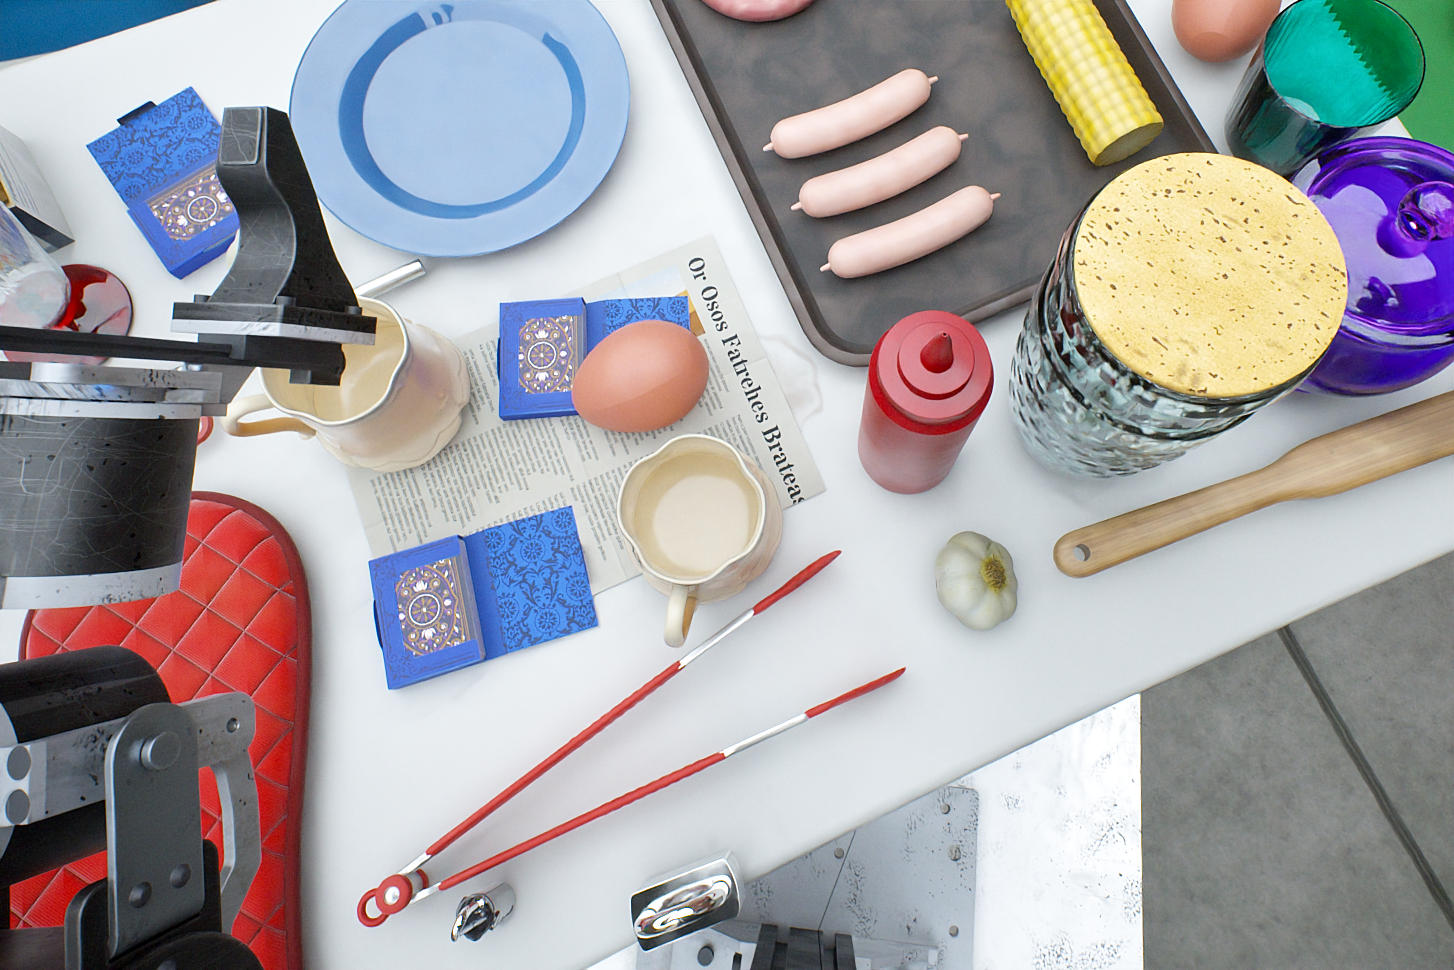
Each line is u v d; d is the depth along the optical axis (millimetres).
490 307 686
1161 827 1262
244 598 609
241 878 361
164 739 324
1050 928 807
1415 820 1264
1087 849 821
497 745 612
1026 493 649
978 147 711
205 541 618
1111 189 464
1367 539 640
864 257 666
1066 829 825
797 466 653
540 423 662
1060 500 647
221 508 630
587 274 691
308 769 610
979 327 679
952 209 672
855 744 610
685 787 604
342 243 699
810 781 604
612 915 587
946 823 817
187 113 723
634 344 613
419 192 701
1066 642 624
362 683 622
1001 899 812
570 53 721
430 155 708
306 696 605
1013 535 642
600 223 701
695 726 613
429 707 618
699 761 587
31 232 676
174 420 342
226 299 396
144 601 610
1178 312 448
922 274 686
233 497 637
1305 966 1224
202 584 612
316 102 707
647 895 553
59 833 321
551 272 692
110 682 340
